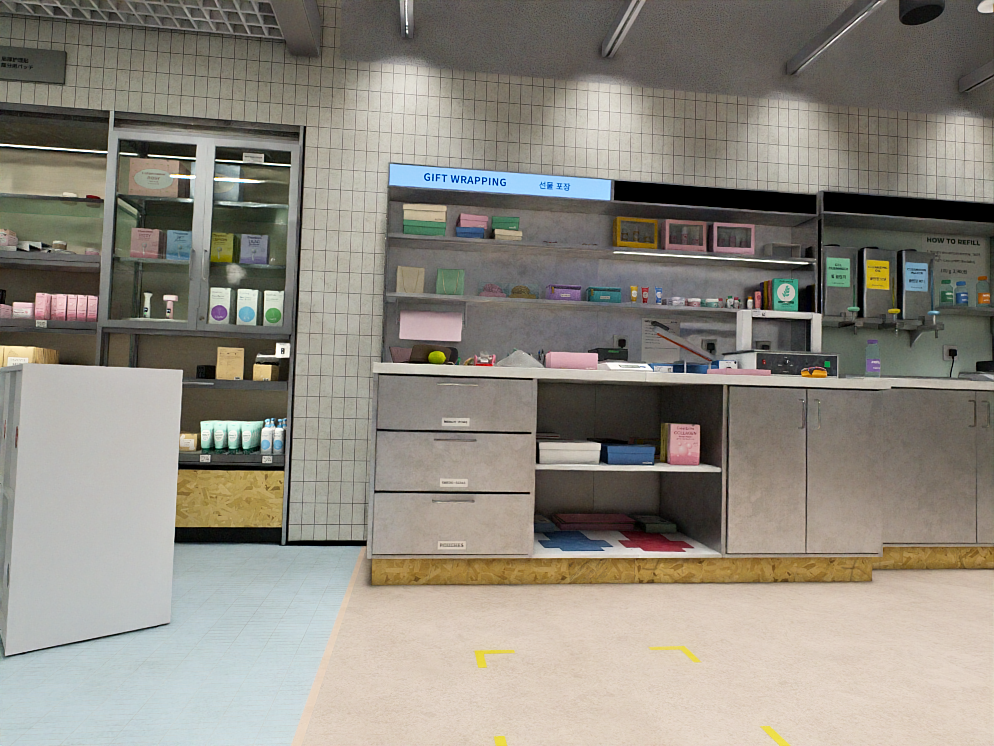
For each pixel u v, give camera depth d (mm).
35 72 3042
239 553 2938
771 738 1447
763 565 2715
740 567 2702
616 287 3350
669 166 3440
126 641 1890
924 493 2968
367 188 3231
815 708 1597
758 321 3442
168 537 2032
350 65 3247
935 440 2987
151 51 3128
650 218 3390
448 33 3319
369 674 1716
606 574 2628
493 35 3349
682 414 3085
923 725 1527
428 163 3276
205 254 3098
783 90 3544
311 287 3175
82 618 1874
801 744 1426
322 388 3160
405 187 3015
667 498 3231
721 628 2143
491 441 2534
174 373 2052
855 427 2733
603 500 3293
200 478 3070
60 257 3050
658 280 3381
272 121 3186
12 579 1766
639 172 3417
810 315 3073
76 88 3076
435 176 3034
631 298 3213
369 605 2272
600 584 2612
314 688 1626
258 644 1897
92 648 1833
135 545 1970
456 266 3248
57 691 1571
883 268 3342
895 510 2946
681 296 3393
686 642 2010
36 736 1369
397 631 2032
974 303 3611
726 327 3417
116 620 1932
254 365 3222
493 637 2005
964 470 2999
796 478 2689
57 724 1419
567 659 1852
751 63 3527
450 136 3296
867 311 3320
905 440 2968
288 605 2248
